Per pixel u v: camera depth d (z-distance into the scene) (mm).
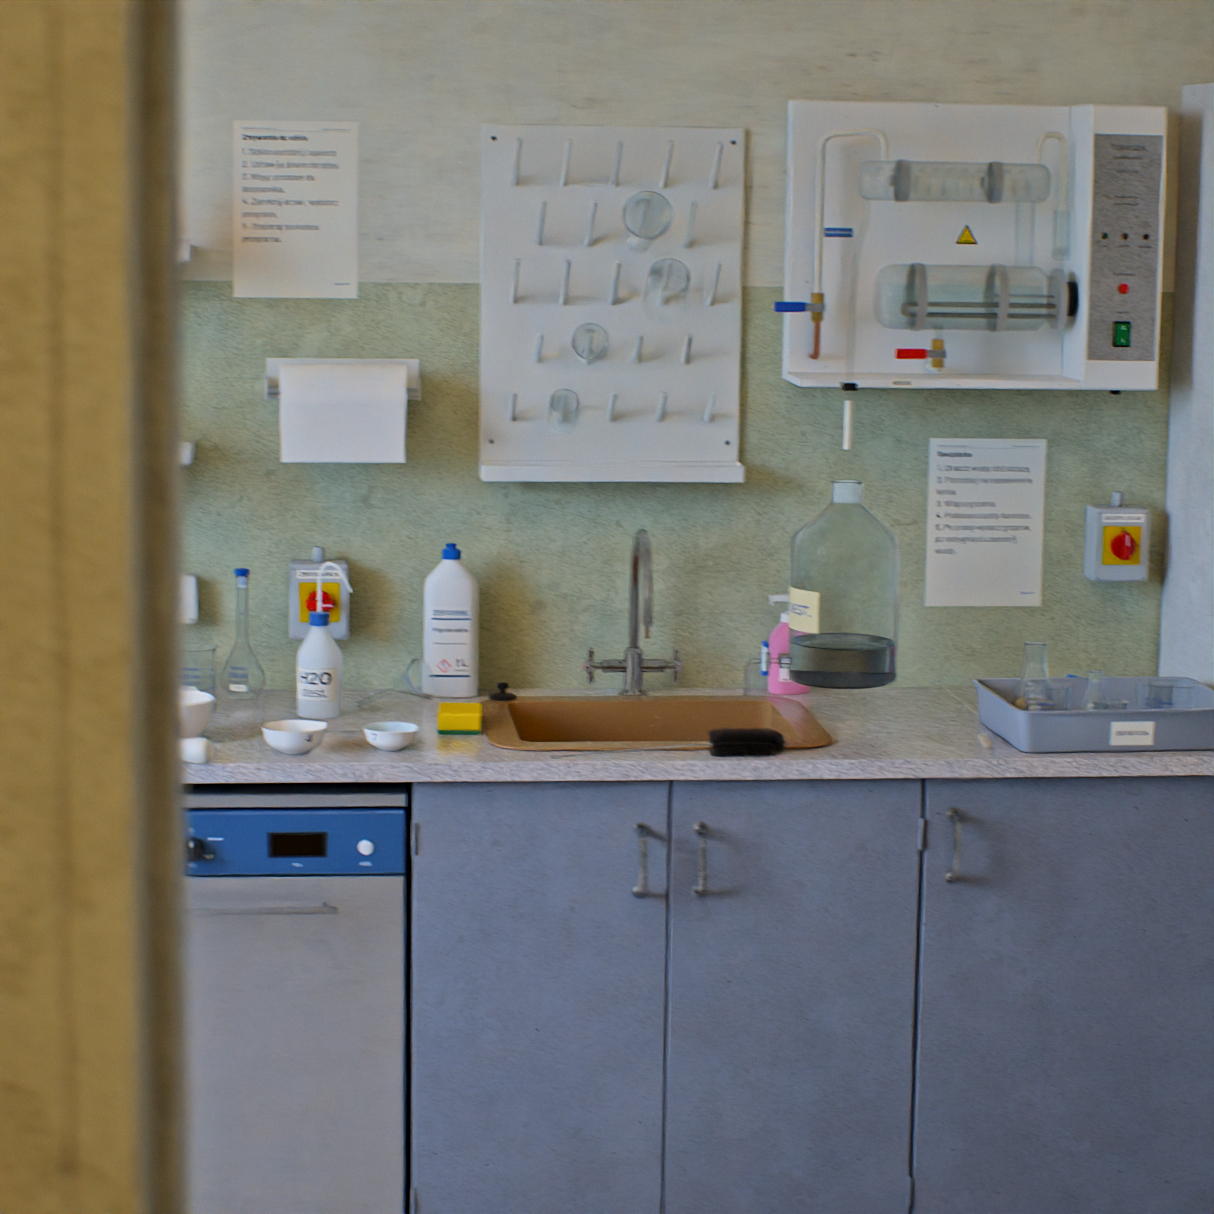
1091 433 5149
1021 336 5064
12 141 1221
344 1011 4525
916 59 5018
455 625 4969
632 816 4515
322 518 5025
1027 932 4612
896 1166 4647
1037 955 4620
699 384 5049
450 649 4975
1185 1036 4667
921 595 5159
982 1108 4648
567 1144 4582
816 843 4553
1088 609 5196
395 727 4583
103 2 1217
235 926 4487
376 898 4504
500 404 5017
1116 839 4605
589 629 5104
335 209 4948
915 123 4989
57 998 1277
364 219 4957
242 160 4919
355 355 4990
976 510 5145
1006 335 5060
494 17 4930
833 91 5011
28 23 1215
